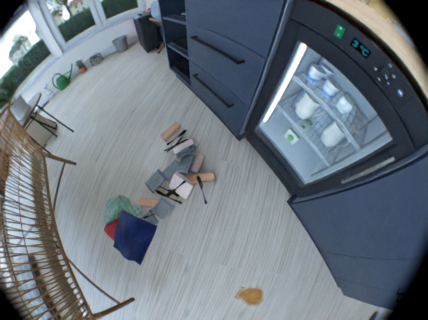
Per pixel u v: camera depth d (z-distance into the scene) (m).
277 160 0.640
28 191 0.321
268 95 0.468
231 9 0.291
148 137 0.930
